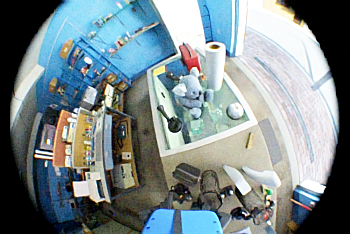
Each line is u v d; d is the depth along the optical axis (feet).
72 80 4.536
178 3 1.849
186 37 3.786
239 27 2.493
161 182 4.198
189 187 1.159
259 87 3.526
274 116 2.868
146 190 4.335
